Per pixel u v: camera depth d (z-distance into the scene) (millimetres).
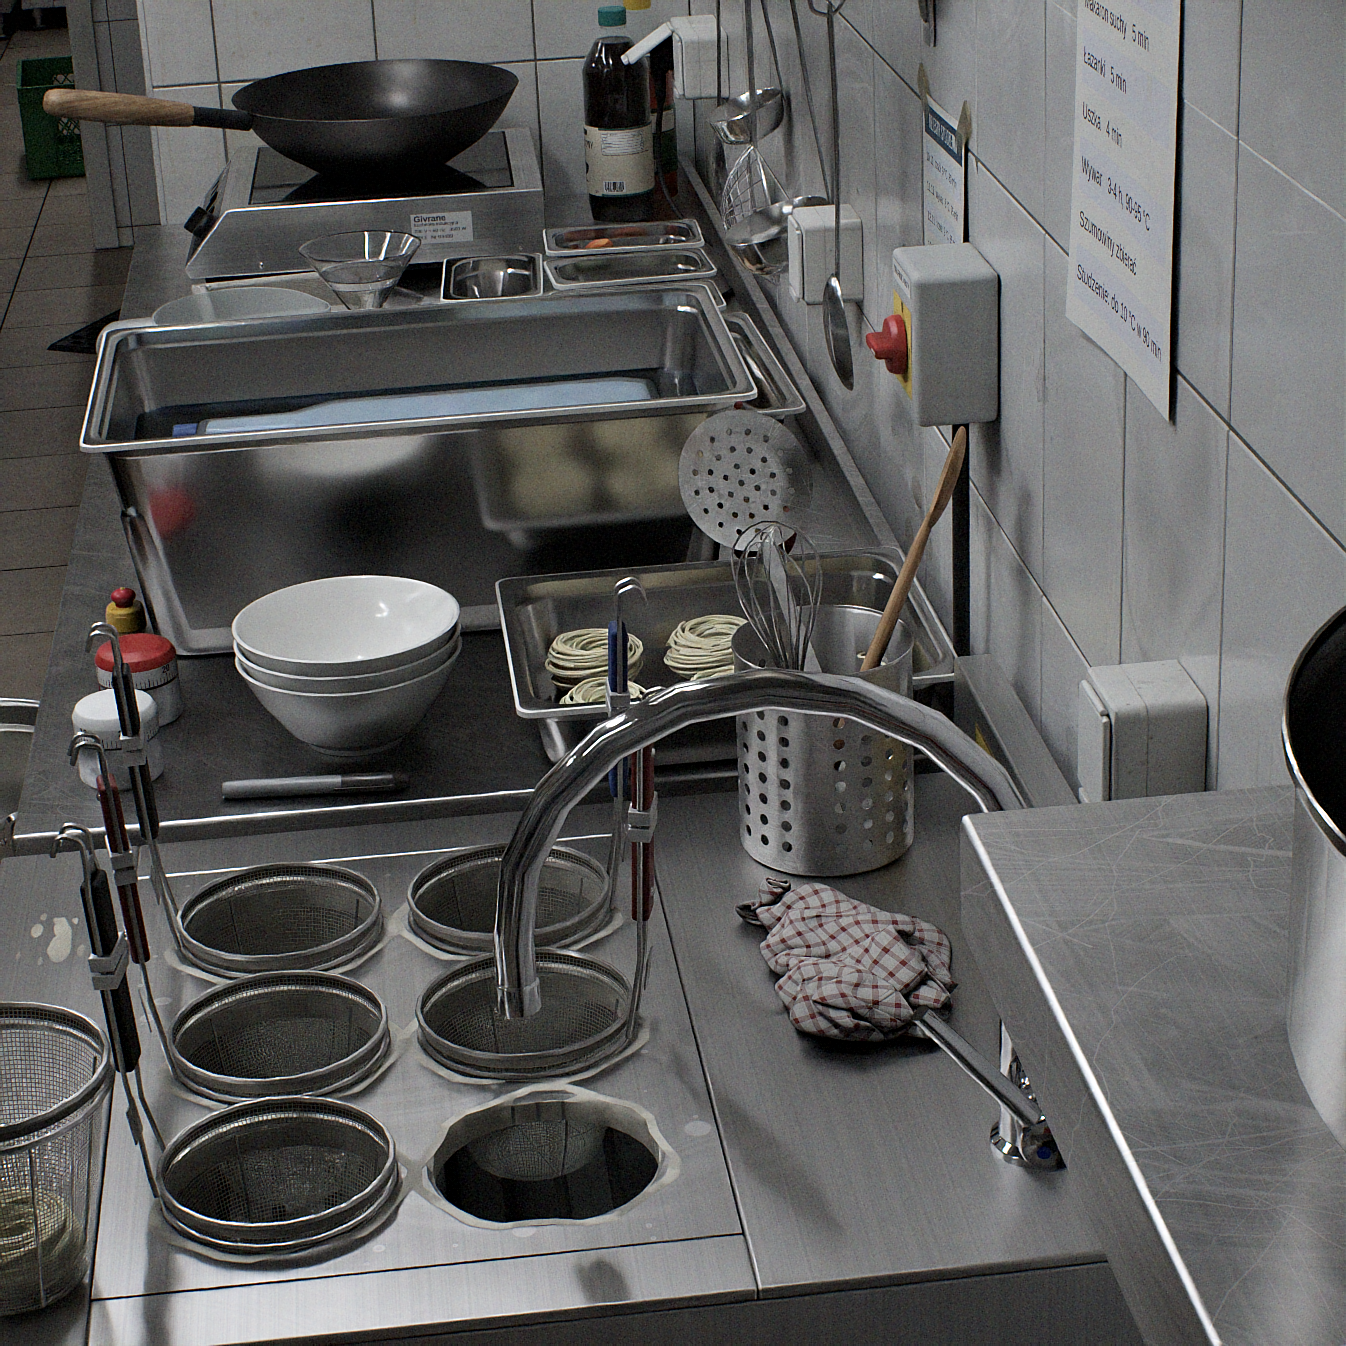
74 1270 1555
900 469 2437
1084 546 1809
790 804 2041
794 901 1863
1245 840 619
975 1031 1750
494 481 2289
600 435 2280
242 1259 1562
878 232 2442
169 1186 1640
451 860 1964
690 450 1982
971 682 2007
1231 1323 463
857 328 2594
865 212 2496
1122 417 1686
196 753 2169
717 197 3034
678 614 2306
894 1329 1539
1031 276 1889
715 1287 1521
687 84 3324
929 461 2304
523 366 2551
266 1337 1496
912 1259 1536
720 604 2308
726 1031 1763
